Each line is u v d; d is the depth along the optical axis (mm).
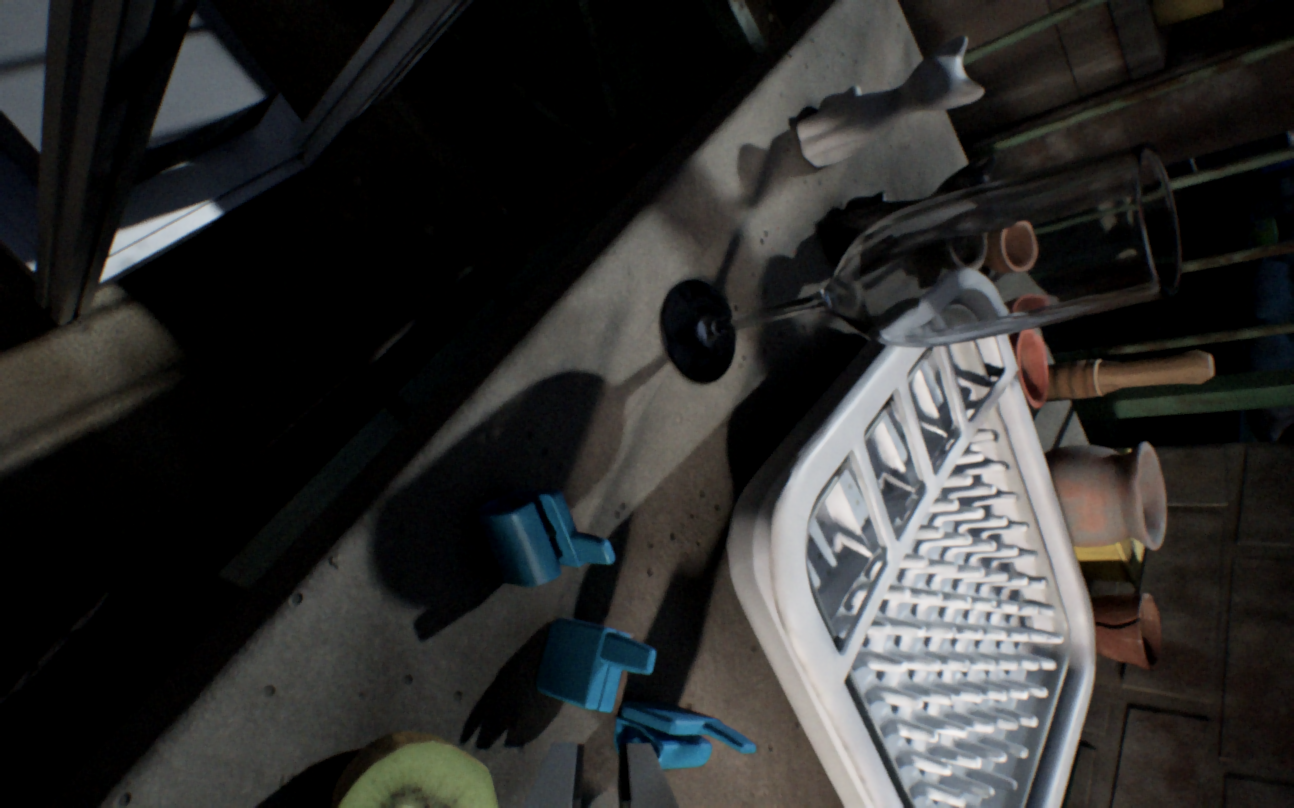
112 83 349
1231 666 677
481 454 296
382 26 692
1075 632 567
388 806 222
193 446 945
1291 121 1544
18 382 830
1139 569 739
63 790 232
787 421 438
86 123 395
